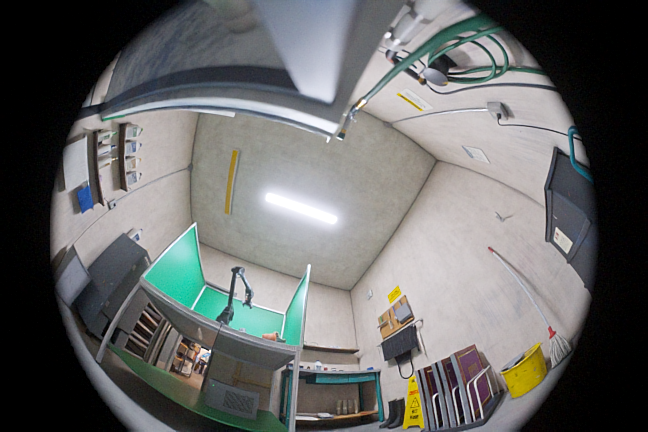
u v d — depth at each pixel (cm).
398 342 161.8
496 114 28.2
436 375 63.9
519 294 51.5
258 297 268.2
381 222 271.2
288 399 109.2
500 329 57.1
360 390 170.0
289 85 12.3
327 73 6.8
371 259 319.3
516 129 23.8
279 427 49.7
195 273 168.8
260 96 14.7
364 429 80.2
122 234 83.5
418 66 40.5
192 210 253.5
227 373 135.8
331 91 10.2
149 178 115.1
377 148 202.1
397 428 61.3
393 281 239.1
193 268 161.3
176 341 112.1
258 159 210.9
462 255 130.7
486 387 32.4
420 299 171.0
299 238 290.9
